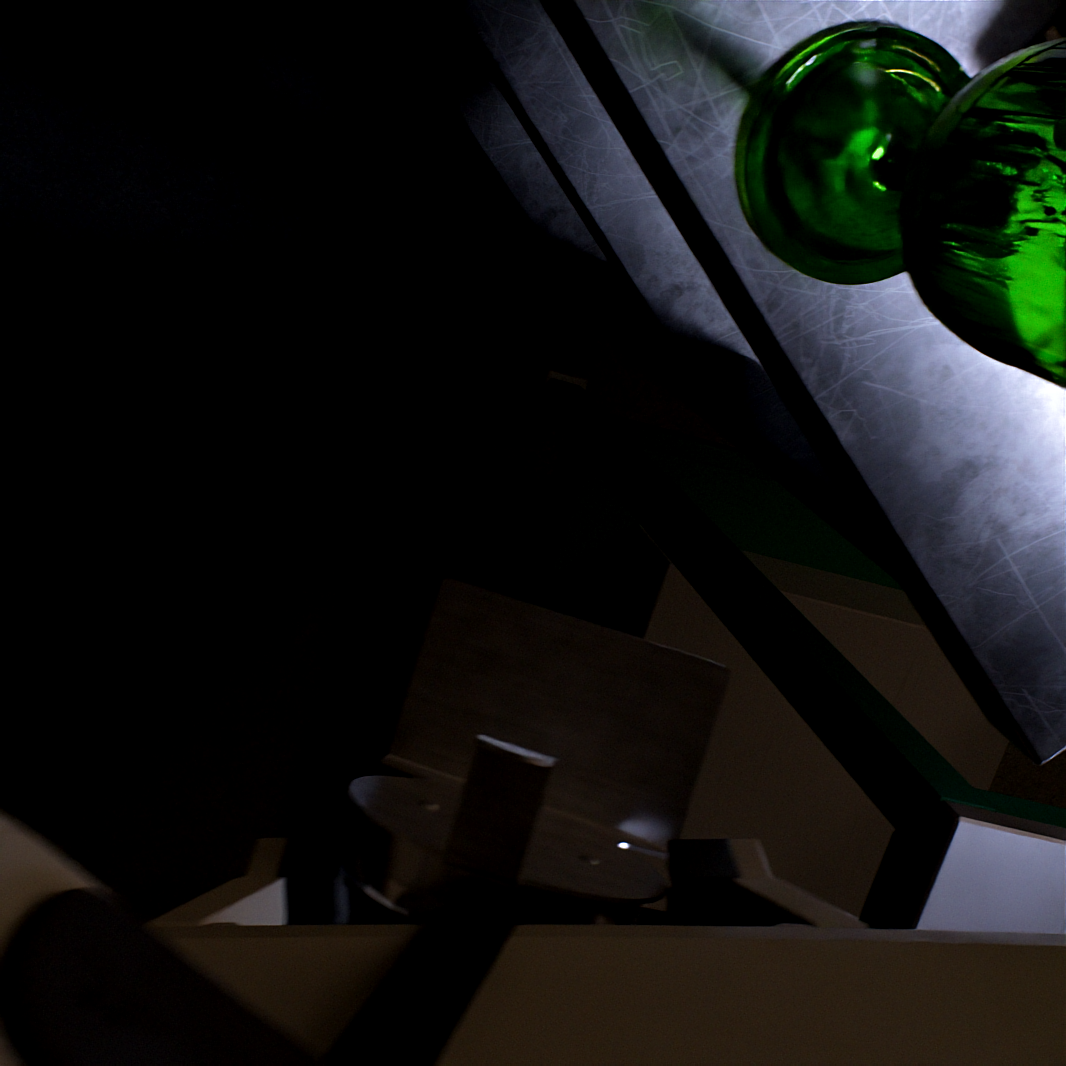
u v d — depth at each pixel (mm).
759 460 837
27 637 1441
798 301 518
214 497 1429
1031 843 639
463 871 235
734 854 262
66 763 1486
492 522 1482
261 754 1517
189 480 1421
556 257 1211
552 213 1200
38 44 1291
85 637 1450
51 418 1383
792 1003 202
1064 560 566
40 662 1451
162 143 1328
